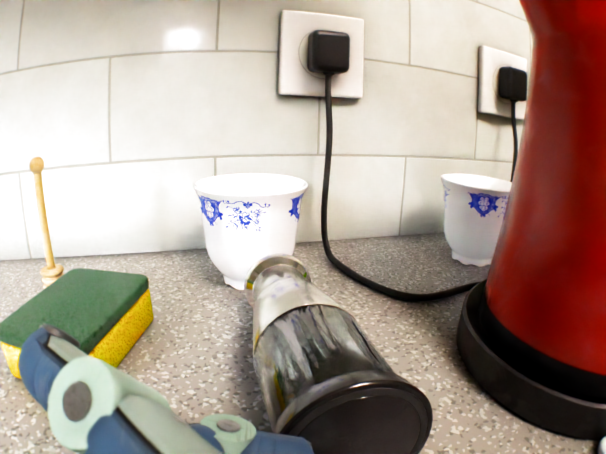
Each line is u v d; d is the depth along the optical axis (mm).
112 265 336
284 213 278
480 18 389
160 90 329
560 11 134
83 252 351
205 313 265
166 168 353
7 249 325
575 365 144
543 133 161
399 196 427
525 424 154
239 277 292
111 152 333
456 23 383
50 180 322
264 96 357
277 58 349
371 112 390
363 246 406
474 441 149
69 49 291
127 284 229
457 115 418
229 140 361
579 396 143
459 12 380
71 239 344
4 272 301
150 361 207
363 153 401
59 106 305
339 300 290
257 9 329
